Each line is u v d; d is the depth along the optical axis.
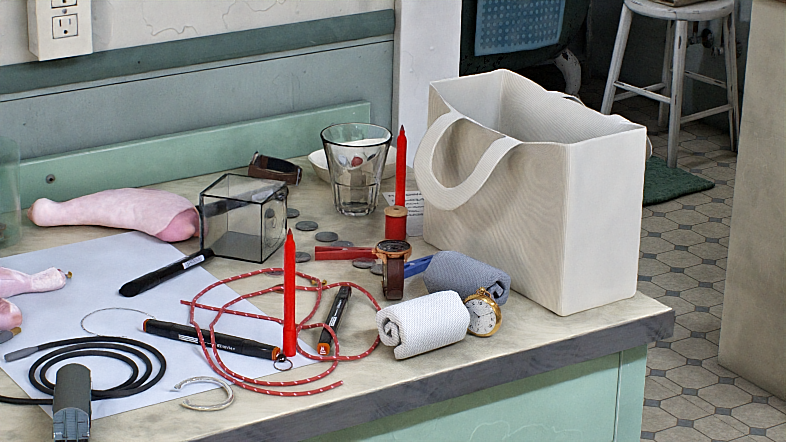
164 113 2.408
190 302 2.062
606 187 2.039
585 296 2.071
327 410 1.861
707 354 4.078
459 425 2.015
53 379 1.889
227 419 1.820
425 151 2.110
